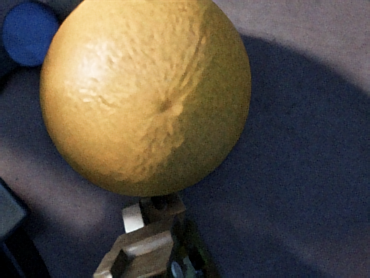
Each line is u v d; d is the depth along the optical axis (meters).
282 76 0.194
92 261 0.232
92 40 0.128
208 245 0.220
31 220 0.230
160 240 0.175
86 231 0.227
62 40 0.140
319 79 0.193
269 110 0.199
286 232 0.213
